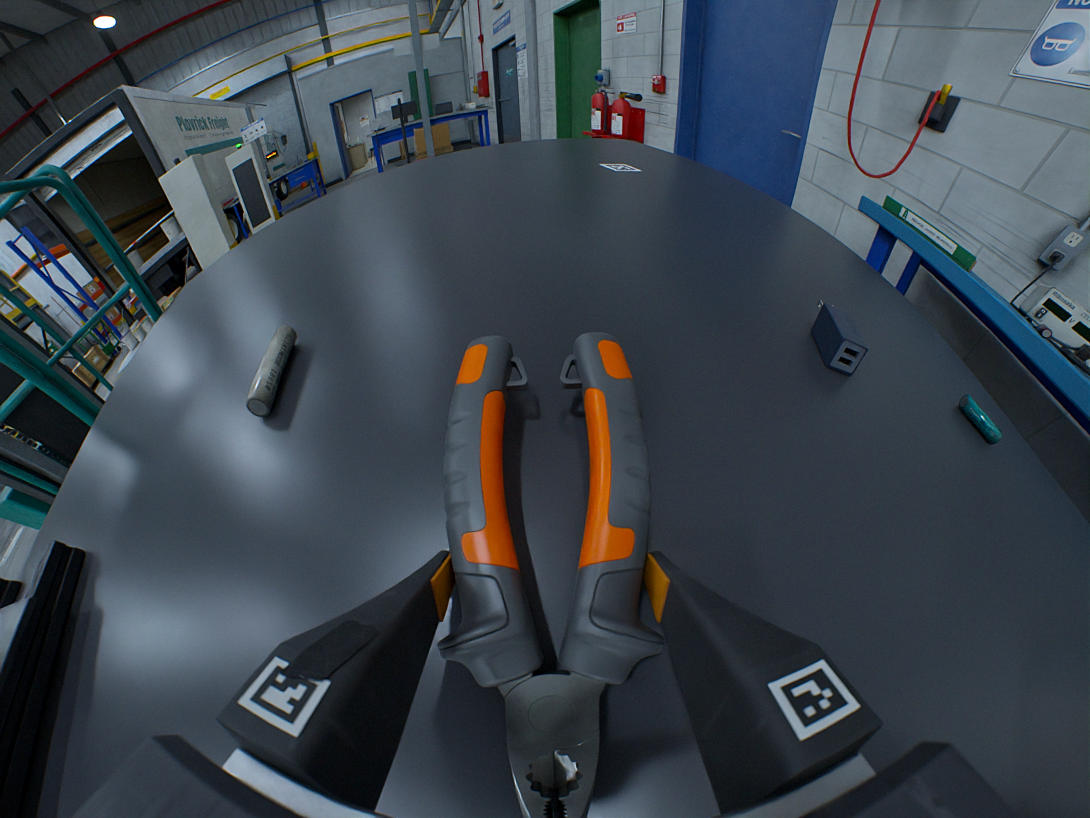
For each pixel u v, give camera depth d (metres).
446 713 0.076
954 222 0.344
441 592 0.084
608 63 1.441
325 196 0.523
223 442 0.139
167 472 0.125
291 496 0.121
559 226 0.256
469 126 5.239
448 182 0.387
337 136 4.111
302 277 0.249
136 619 0.062
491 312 0.185
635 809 0.051
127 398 0.187
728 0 0.507
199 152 1.880
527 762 0.057
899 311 0.226
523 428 0.140
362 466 0.131
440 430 0.140
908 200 0.475
